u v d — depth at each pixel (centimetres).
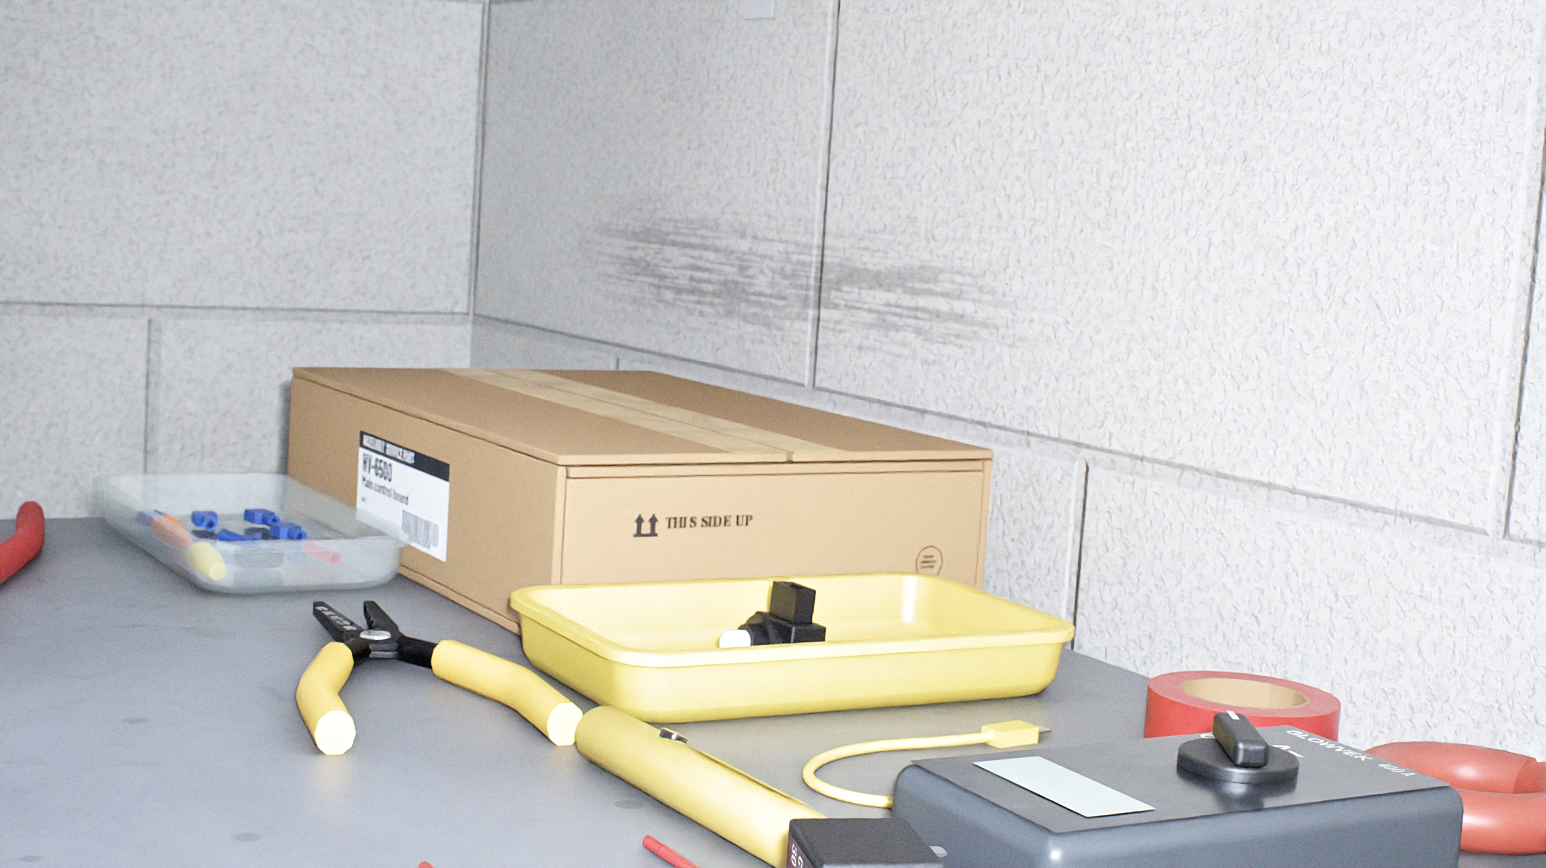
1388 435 69.2
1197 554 77.1
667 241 111.8
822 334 98.8
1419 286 68.0
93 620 73.9
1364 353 70.1
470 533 79.6
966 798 48.9
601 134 118.4
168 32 121.9
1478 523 66.0
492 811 55.0
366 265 130.1
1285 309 73.2
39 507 89.5
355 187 129.0
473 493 79.3
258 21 124.5
